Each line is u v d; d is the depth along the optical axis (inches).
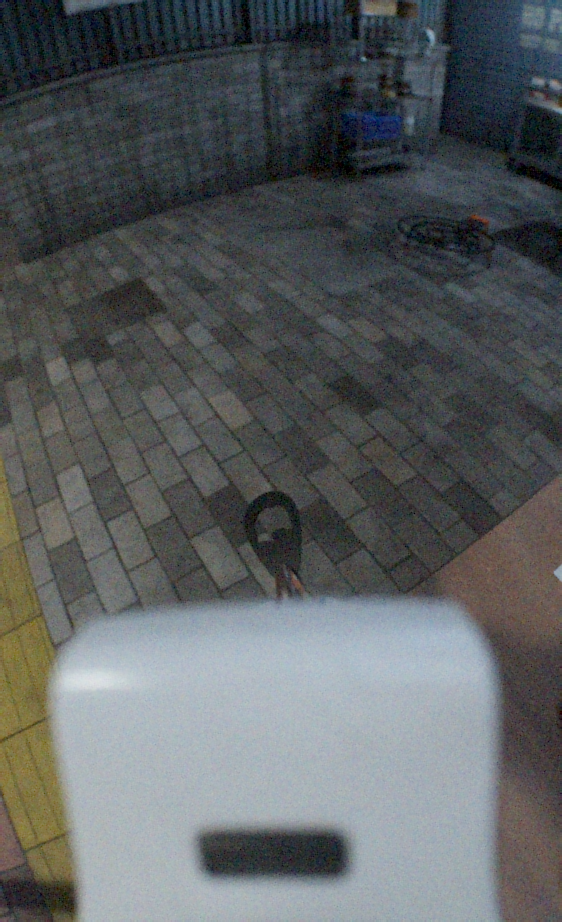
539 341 71.21
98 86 81.98
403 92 109.63
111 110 88.18
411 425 60.70
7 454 63.00
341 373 67.97
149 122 95.31
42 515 55.83
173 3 76.19
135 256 99.45
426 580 16.76
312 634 2.25
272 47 92.49
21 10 61.57
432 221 95.69
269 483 56.62
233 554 50.97
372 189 118.99
